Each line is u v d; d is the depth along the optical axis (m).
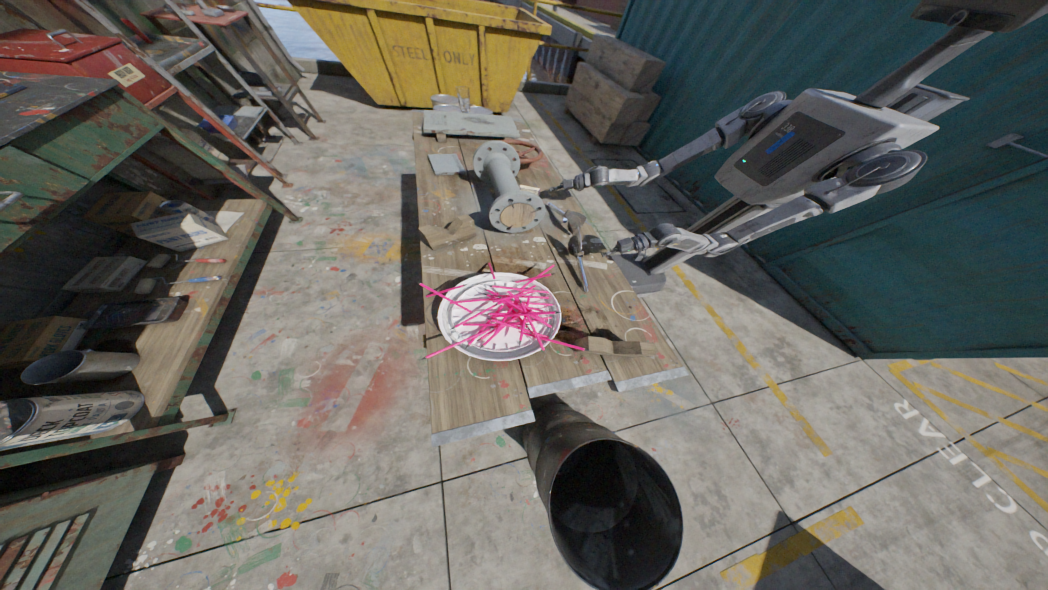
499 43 2.327
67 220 0.982
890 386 1.423
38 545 0.554
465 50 2.332
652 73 2.254
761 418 1.210
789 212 0.578
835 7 1.348
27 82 0.737
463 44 2.286
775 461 1.101
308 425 0.954
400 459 0.932
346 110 2.597
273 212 1.596
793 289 1.743
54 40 0.833
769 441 1.150
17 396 0.741
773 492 1.029
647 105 2.497
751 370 1.364
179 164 1.247
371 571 0.758
